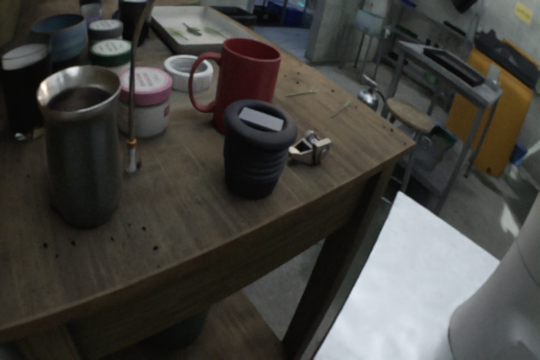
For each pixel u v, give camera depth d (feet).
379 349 1.017
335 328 1.068
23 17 2.244
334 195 1.334
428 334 1.087
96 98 0.863
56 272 0.691
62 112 0.628
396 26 14.977
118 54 1.378
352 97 2.165
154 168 1.131
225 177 1.162
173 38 1.986
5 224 0.719
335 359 0.967
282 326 3.949
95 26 1.650
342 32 13.401
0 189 0.805
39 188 0.882
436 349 1.029
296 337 2.764
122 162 1.051
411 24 15.346
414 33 14.921
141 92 1.140
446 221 6.600
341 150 1.554
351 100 2.115
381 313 1.150
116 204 0.892
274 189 1.207
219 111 1.386
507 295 0.841
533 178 10.892
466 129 9.602
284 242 1.531
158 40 2.189
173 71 1.597
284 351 2.861
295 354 2.828
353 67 14.116
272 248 1.477
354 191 1.845
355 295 1.204
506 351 0.761
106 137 0.765
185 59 1.798
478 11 12.079
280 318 4.041
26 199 0.826
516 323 0.769
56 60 1.432
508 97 8.102
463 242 1.608
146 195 1.018
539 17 9.337
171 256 0.864
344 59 14.463
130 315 1.016
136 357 2.414
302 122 1.678
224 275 1.307
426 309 1.192
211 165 1.227
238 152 1.051
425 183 6.204
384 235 1.524
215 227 0.993
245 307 3.171
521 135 11.426
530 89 7.915
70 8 2.591
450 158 7.345
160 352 2.535
